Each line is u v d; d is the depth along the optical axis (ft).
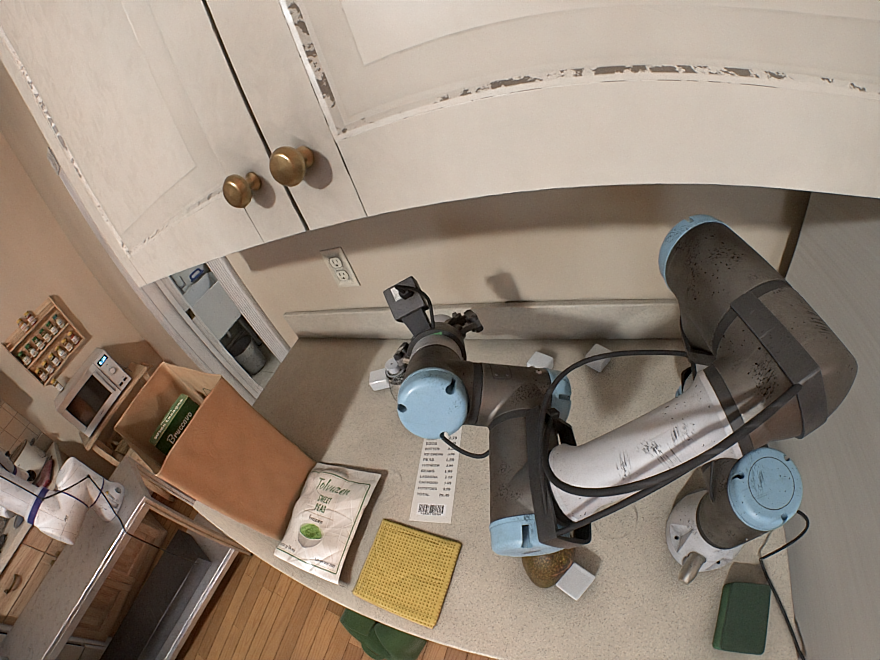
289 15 0.489
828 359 0.296
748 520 0.651
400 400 0.886
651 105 0.474
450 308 2.412
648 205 1.523
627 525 1.280
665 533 1.174
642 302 1.902
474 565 1.364
